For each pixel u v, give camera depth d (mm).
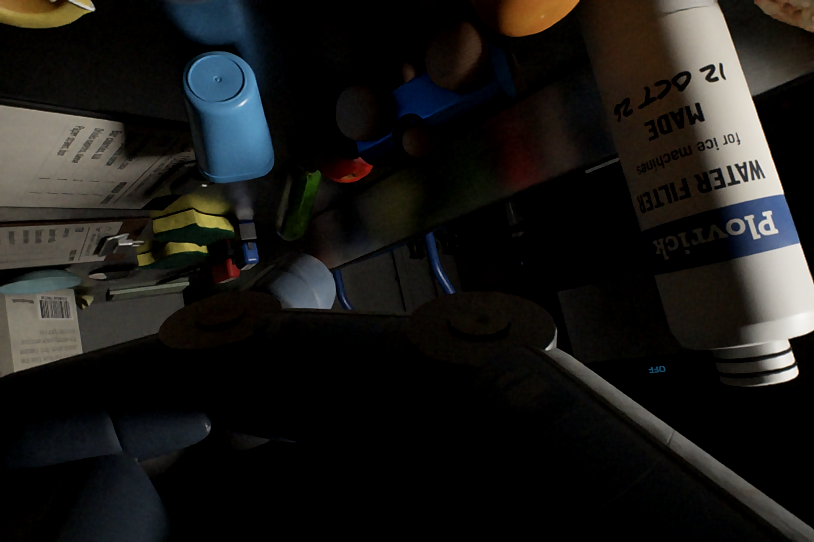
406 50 390
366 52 380
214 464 71
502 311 58
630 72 301
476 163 588
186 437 60
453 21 356
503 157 560
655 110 292
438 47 359
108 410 55
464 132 598
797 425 2450
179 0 281
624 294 2437
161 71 343
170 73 348
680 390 2841
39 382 55
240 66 330
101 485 52
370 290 3342
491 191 576
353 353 56
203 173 400
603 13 312
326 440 58
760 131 285
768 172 278
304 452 71
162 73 346
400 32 364
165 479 63
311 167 538
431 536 62
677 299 298
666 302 310
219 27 312
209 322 63
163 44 315
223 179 403
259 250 1002
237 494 66
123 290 1095
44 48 294
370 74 415
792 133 1936
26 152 402
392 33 362
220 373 59
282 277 103
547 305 3440
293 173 549
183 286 1189
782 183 2418
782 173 2415
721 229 274
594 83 476
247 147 370
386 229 715
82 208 555
